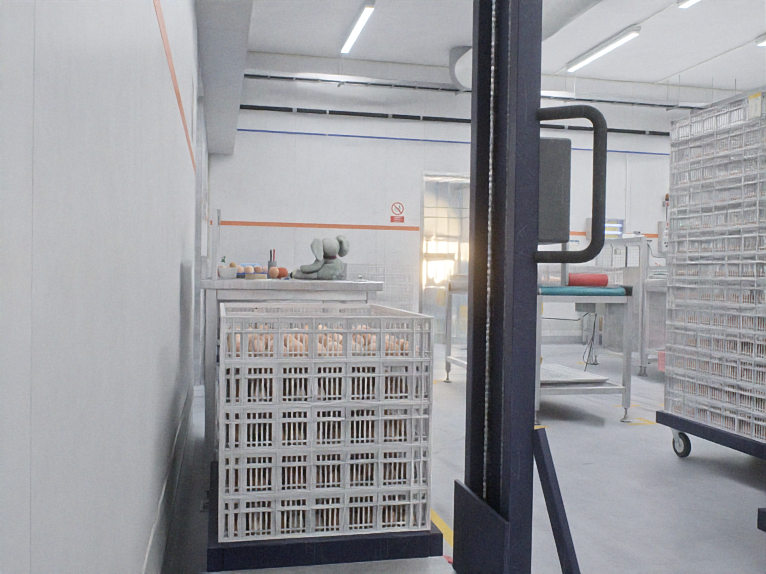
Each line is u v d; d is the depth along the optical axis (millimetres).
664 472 3423
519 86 1374
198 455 3604
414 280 9369
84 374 785
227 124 7042
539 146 1385
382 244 9270
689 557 2381
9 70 491
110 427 982
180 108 2575
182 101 2726
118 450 1065
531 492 1395
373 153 9222
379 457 1948
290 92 8986
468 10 7397
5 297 489
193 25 3675
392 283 8591
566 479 3282
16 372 518
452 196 17914
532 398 1392
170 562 2239
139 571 1377
